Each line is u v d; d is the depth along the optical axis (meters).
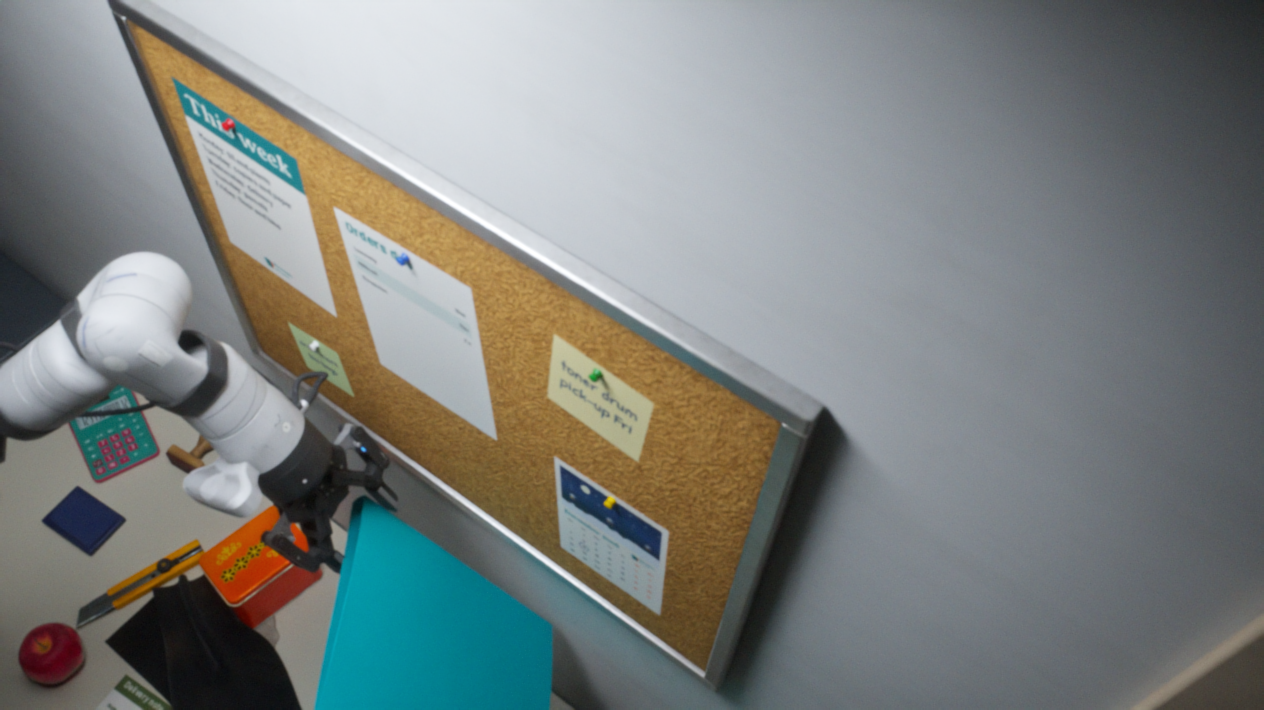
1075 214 0.446
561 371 0.797
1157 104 0.393
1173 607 0.571
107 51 0.967
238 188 0.952
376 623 1.000
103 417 1.688
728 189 0.569
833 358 0.609
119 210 1.262
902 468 0.638
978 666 0.736
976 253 0.493
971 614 0.698
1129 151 0.412
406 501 1.322
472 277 0.788
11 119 1.289
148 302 0.807
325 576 1.565
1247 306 0.425
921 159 0.476
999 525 0.617
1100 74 0.399
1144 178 0.416
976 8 0.412
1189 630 0.576
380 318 0.947
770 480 0.705
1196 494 0.508
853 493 0.689
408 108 0.713
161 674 1.472
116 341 0.788
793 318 0.608
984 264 0.494
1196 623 0.568
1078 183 0.435
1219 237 0.413
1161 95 0.390
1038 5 0.396
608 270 0.693
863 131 0.486
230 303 1.233
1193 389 0.468
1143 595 0.580
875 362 0.589
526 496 1.018
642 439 0.789
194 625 1.498
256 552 1.473
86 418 1.683
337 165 0.804
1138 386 0.486
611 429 0.810
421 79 0.681
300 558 0.973
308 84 0.776
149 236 1.256
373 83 0.720
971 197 0.473
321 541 0.990
